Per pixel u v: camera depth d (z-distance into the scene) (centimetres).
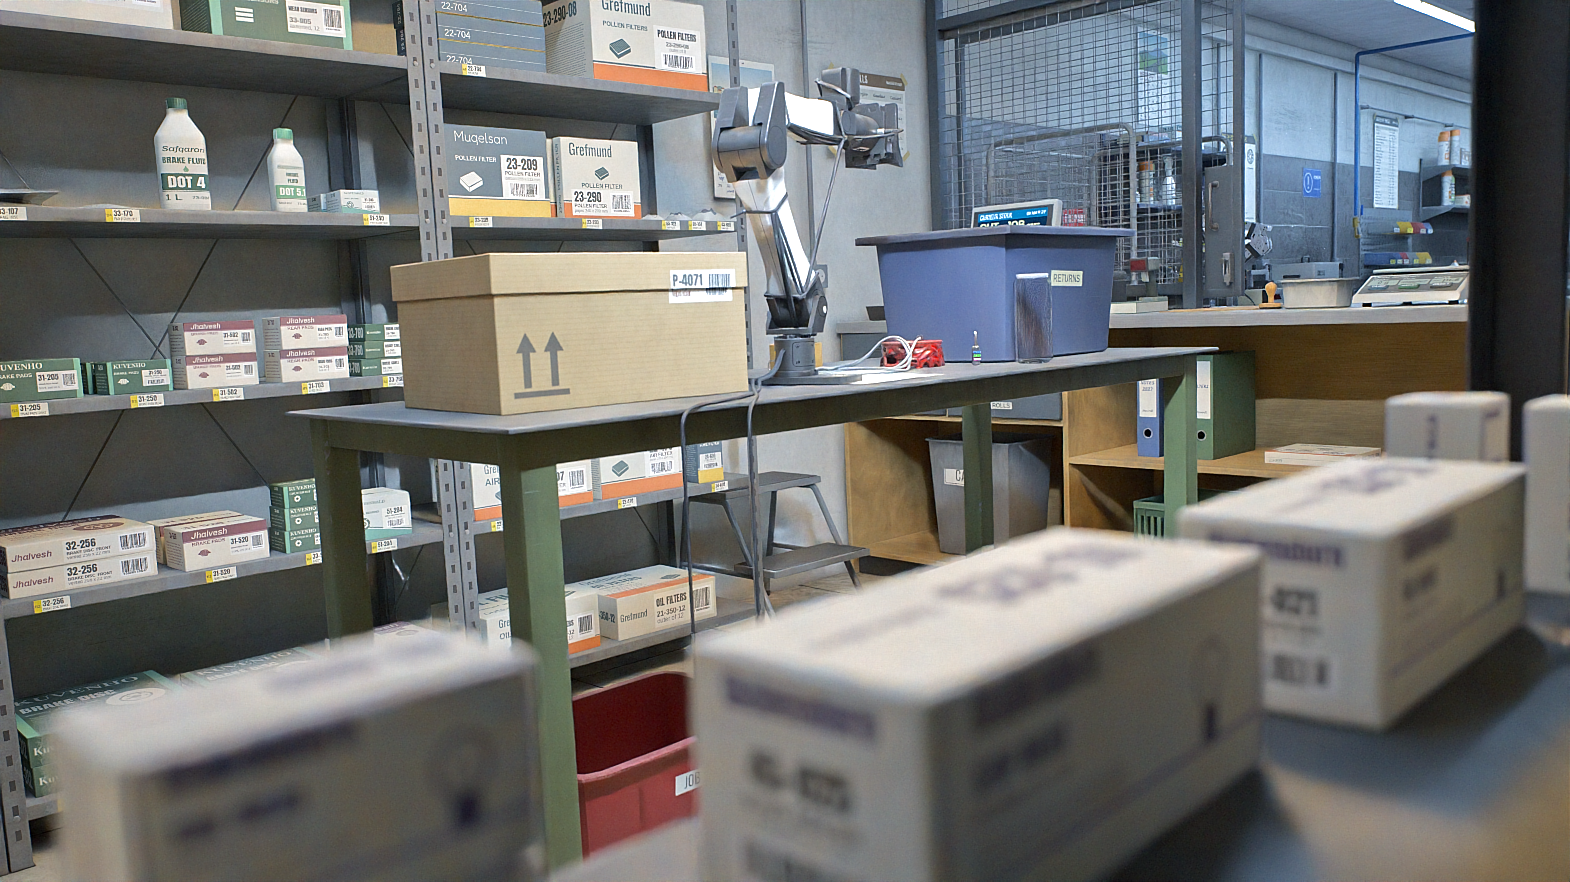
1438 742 31.9
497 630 311.4
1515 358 69.6
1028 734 22.8
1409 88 844.6
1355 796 28.8
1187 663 27.4
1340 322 324.5
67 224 243.2
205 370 260.7
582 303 158.4
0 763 233.8
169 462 297.5
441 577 350.2
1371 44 775.6
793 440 446.1
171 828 15.6
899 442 480.7
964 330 227.0
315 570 324.3
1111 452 400.3
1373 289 327.0
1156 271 620.0
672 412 149.3
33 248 275.0
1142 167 585.0
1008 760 22.3
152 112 290.7
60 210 236.3
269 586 316.1
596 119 370.5
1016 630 24.1
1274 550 34.2
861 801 21.6
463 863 18.7
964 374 194.3
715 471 359.4
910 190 484.0
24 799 237.0
